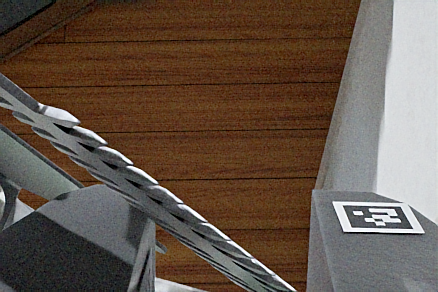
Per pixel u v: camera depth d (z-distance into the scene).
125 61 1.530
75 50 1.540
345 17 1.556
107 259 0.122
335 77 1.512
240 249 0.103
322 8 1.563
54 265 0.120
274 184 1.441
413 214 0.140
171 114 1.491
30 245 0.127
